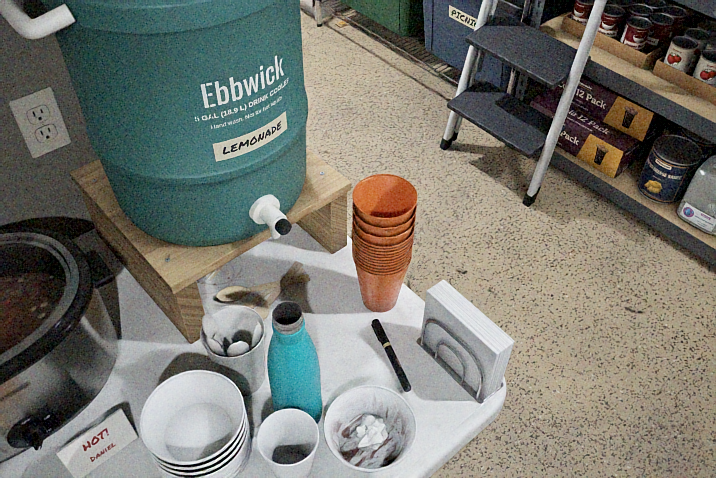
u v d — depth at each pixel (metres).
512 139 2.266
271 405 1.009
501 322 2.033
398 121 2.728
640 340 1.992
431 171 2.515
